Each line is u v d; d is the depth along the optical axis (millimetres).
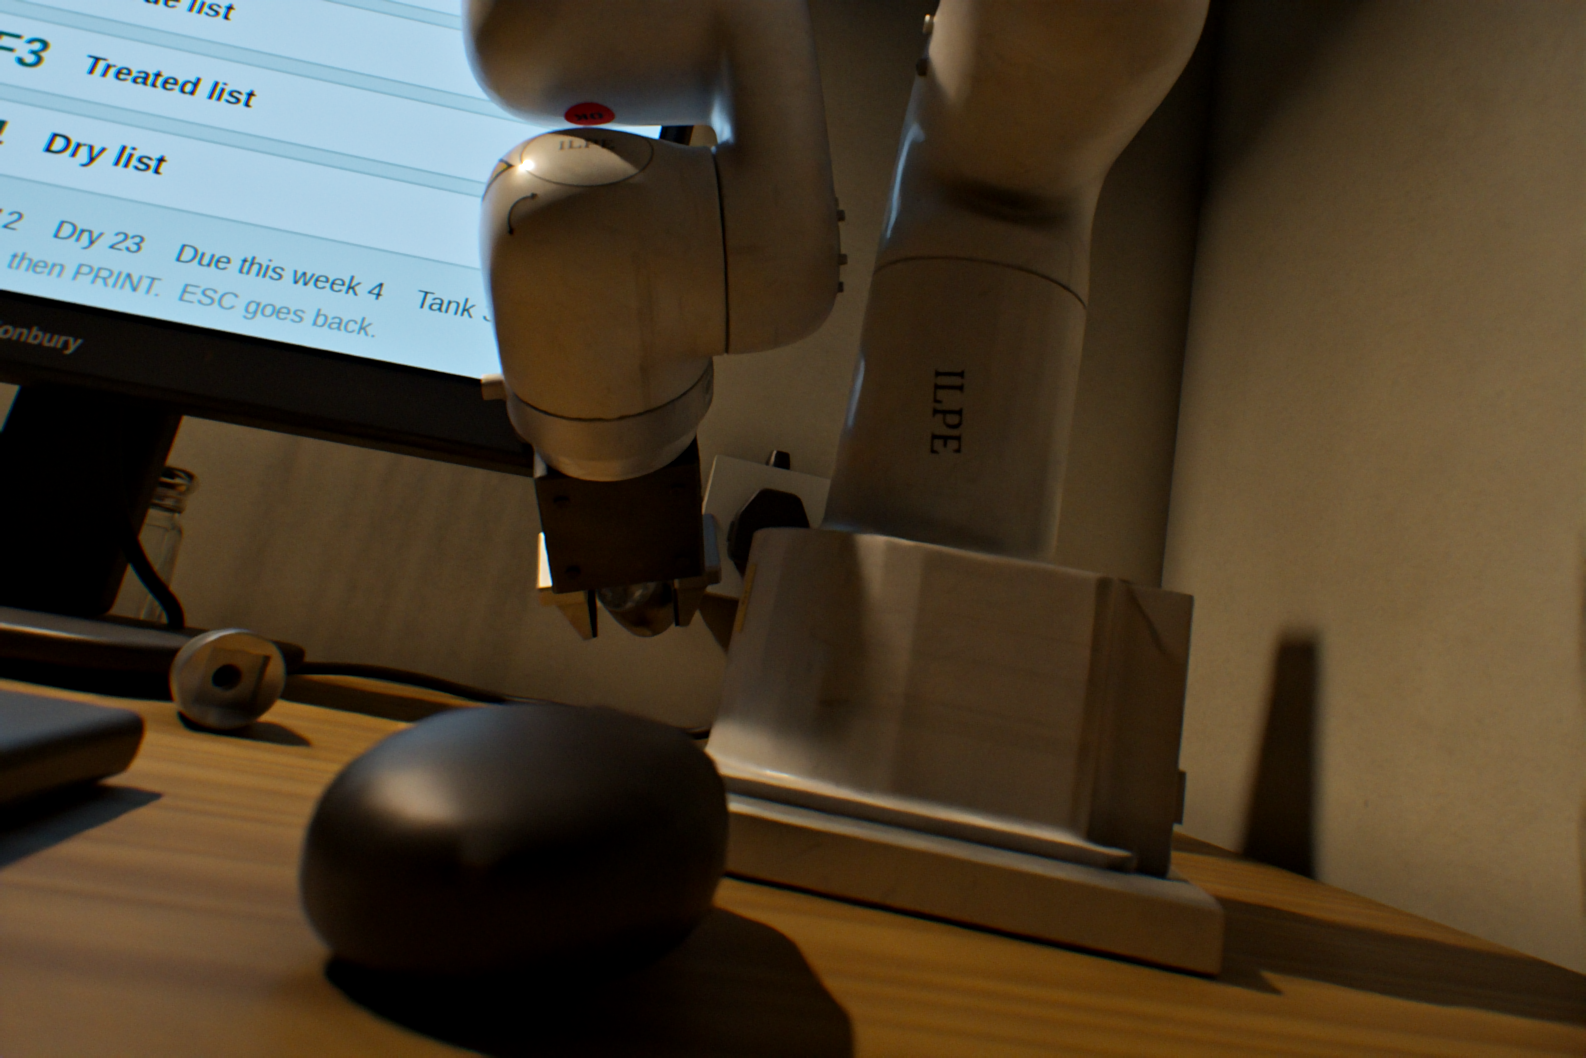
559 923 143
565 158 354
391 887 142
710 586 694
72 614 485
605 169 353
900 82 875
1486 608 504
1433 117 632
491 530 717
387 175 534
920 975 212
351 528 698
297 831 233
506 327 365
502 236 346
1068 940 262
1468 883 476
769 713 316
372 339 506
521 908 142
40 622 405
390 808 149
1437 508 551
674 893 155
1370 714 562
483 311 519
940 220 378
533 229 343
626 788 158
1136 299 875
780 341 388
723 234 366
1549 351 504
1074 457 827
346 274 514
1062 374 371
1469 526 527
